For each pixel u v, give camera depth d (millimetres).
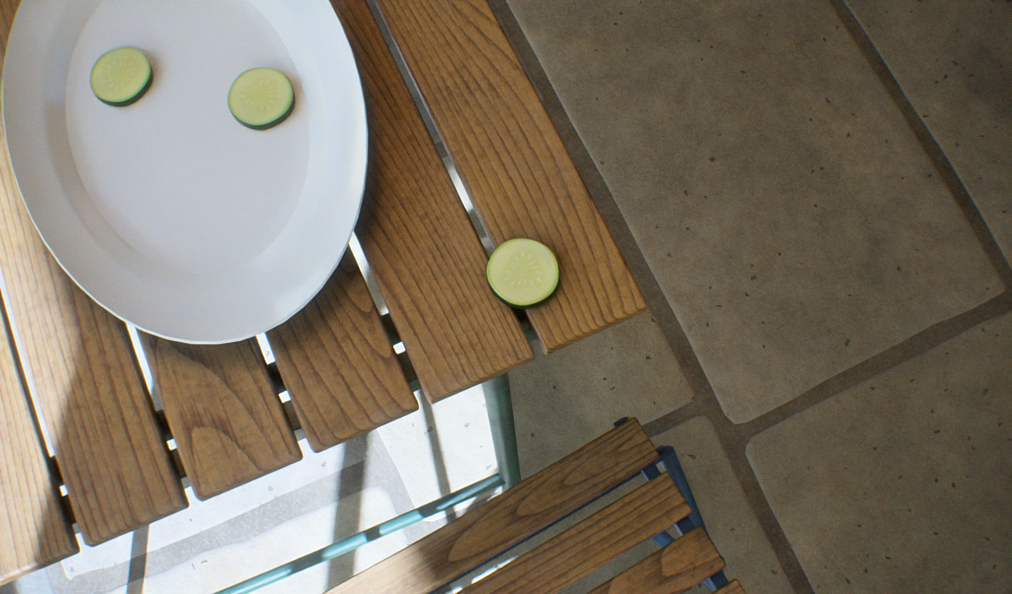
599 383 1461
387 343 725
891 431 1433
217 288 719
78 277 711
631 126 1581
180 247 743
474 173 764
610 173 1557
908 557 1378
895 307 1490
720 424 1442
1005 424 1433
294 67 786
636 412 1448
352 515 1407
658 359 1470
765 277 1505
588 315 730
